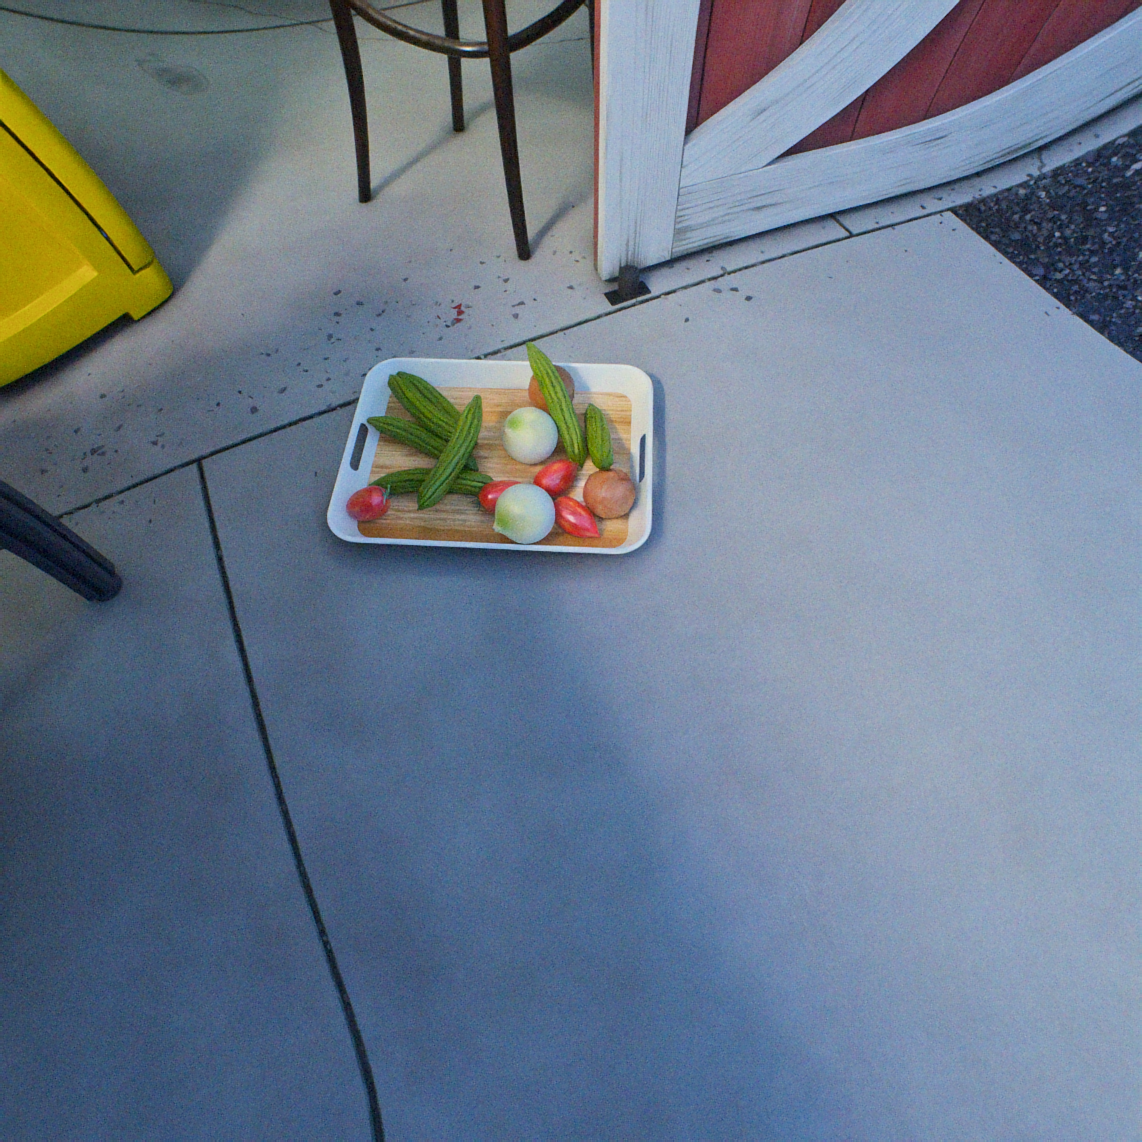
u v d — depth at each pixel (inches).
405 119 59.26
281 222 51.95
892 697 32.71
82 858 29.40
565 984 27.02
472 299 46.74
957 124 47.39
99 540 37.79
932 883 28.50
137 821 30.17
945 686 32.90
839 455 39.80
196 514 38.51
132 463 40.48
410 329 45.43
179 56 64.73
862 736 31.82
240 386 43.28
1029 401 41.81
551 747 31.82
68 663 34.07
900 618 34.72
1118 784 30.30
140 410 42.60
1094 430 40.64
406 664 33.93
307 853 29.62
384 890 28.88
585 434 40.50
